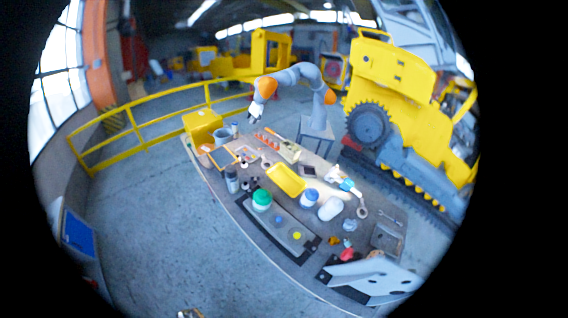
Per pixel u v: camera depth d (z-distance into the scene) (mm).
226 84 5529
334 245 396
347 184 618
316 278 272
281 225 480
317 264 335
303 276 298
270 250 422
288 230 461
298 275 306
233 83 5821
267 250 422
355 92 1865
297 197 660
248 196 660
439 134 621
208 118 1551
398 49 733
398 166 1152
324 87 999
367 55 1086
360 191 633
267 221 503
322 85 975
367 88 1580
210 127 1502
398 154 1144
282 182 749
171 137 2387
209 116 1598
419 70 566
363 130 1526
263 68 3358
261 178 781
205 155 941
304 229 457
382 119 1313
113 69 3403
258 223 530
